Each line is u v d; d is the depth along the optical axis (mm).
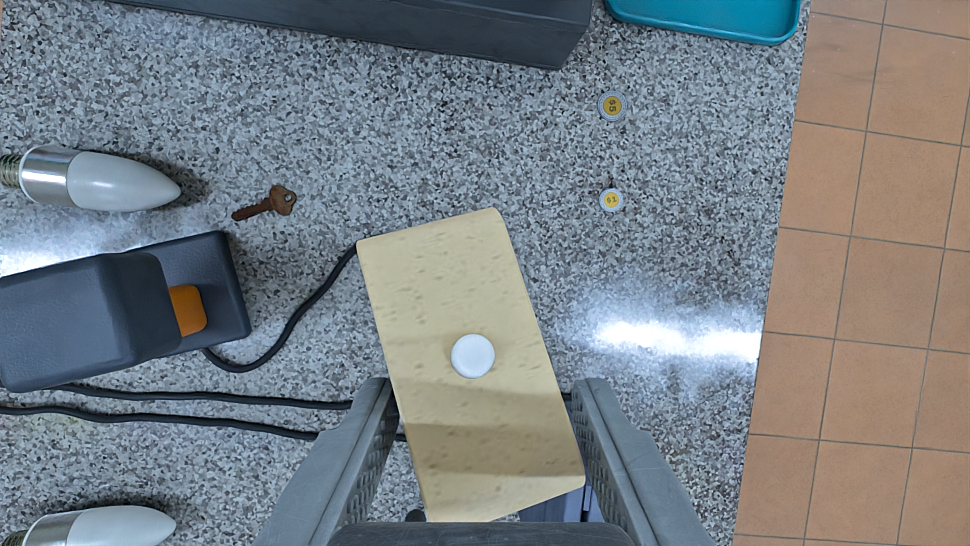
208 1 368
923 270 1476
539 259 439
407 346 142
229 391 422
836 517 1498
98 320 267
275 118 412
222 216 413
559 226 439
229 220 414
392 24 370
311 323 424
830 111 1422
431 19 354
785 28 441
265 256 418
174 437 420
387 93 419
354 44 414
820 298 1452
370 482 127
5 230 399
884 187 1450
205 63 405
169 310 312
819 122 1421
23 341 265
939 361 1498
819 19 1403
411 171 425
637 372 453
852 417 1483
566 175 437
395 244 149
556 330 444
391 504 440
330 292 424
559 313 443
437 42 393
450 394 140
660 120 441
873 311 1470
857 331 1469
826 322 1458
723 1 436
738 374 462
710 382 460
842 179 1437
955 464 1523
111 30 397
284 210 415
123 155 403
